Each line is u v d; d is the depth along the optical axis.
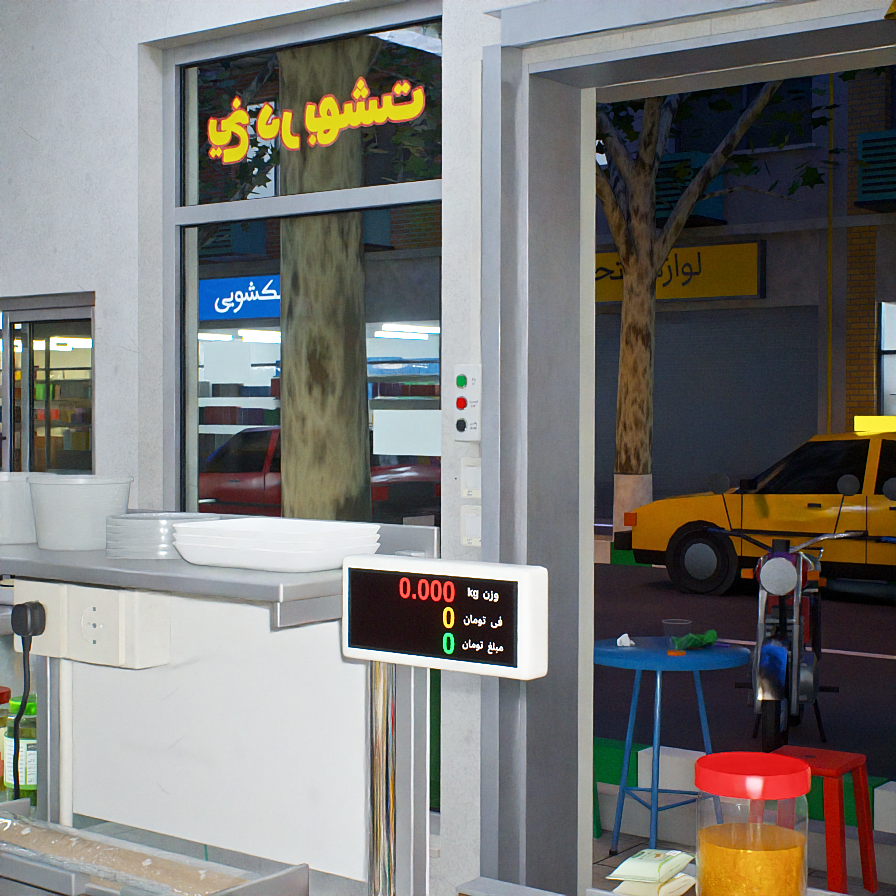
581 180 3.505
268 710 1.747
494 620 1.297
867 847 4.984
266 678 1.748
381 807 1.383
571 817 3.402
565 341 3.357
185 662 1.825
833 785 4.790
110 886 1.684
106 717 1.910
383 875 1.384
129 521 1.871
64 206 4.121
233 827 1.782
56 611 1.828
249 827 1.767
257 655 1.756
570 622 3.388
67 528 1.939
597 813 5.629
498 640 1.295
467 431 3.286
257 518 1.682
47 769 1.939
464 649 1.316
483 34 3.302
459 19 3.339
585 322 3.504
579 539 3.522
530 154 3.245
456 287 3.354
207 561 1.566
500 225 3.191
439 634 1.332
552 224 3.312
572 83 3.332
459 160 3.345
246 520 1.674
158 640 1.785
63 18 4.113
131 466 3.980
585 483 3.510
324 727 1.697
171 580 1.505
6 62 4.257
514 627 1.285
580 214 3.508
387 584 1.365
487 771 3.229
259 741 1.756
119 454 4.006
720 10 2.888
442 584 1.329
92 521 1.911
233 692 1.779
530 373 3.257
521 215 3.248
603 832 5.700
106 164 4.020
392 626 1.362
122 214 3.986
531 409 3.261
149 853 3.961
